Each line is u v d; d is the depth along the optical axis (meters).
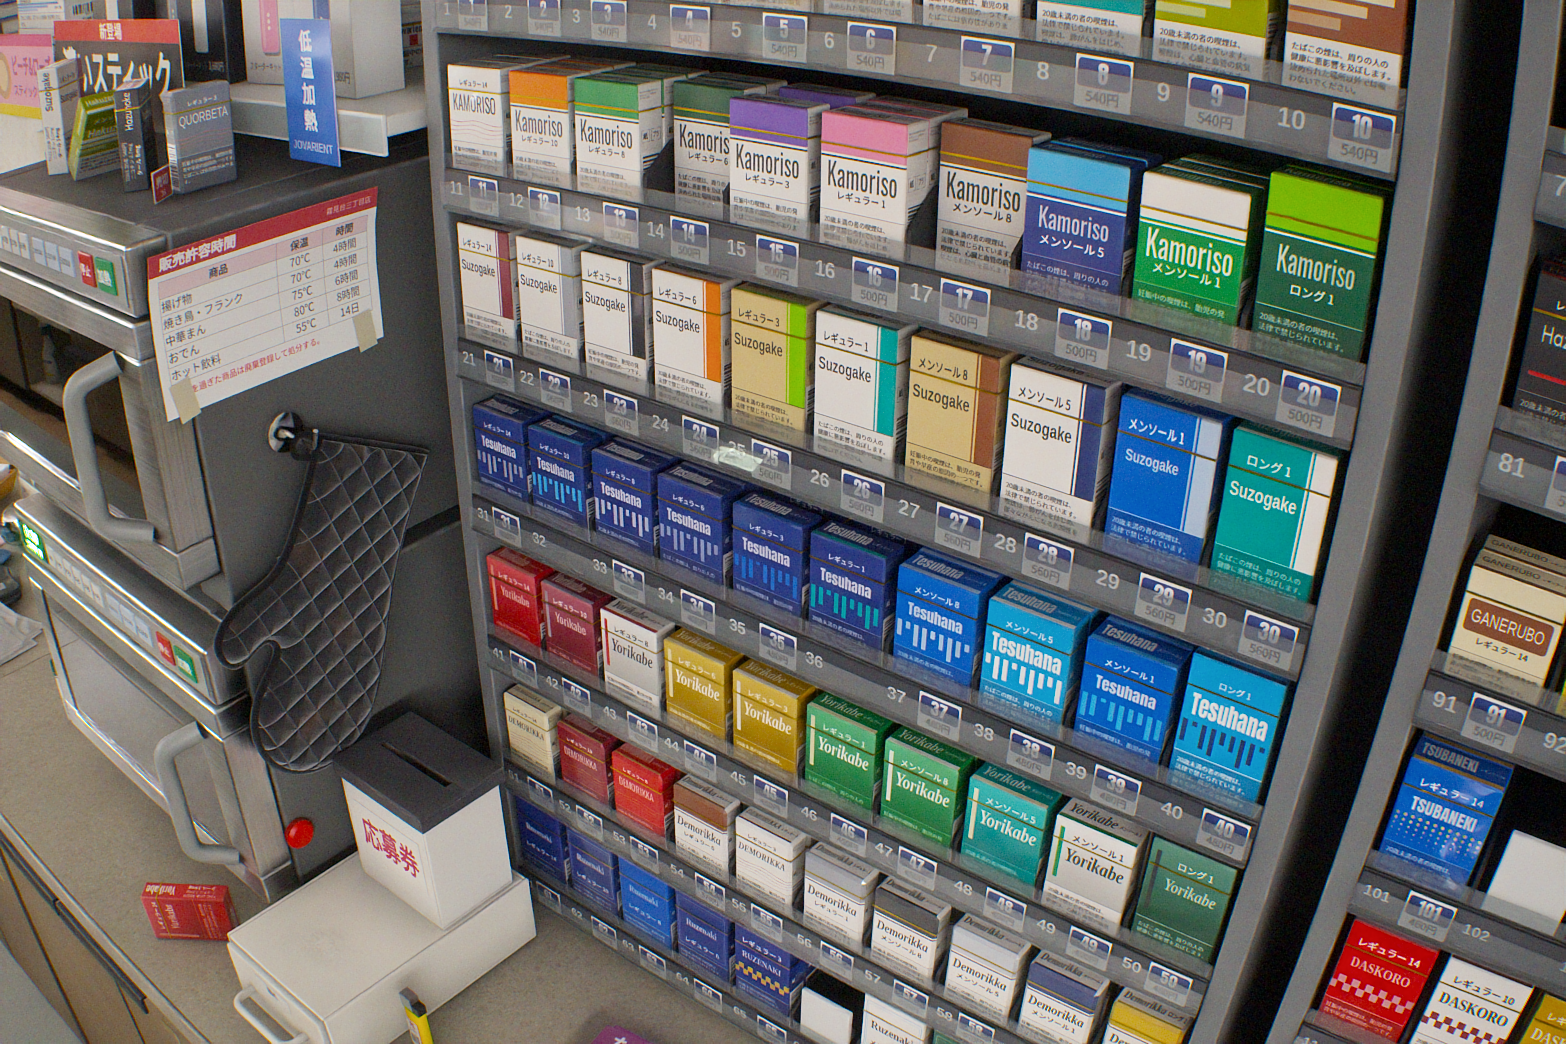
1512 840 0.613
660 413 0.887
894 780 0.887
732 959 1.102
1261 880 0.723
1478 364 0.543
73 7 1.293
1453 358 0.719
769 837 0.994
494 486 1.042
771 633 0.898
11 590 1.708
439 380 1.151
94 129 1.022
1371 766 0.652
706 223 0.798
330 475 1.033
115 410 0.993
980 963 0.903
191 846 1.126
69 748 1.437
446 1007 1.137
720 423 0.858
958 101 0.963
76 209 0.973
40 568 1.255
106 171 1.085
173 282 0.901
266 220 0.942
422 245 1.088
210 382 0.960
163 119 1.117
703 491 0.898
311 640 1.067
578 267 0.899
